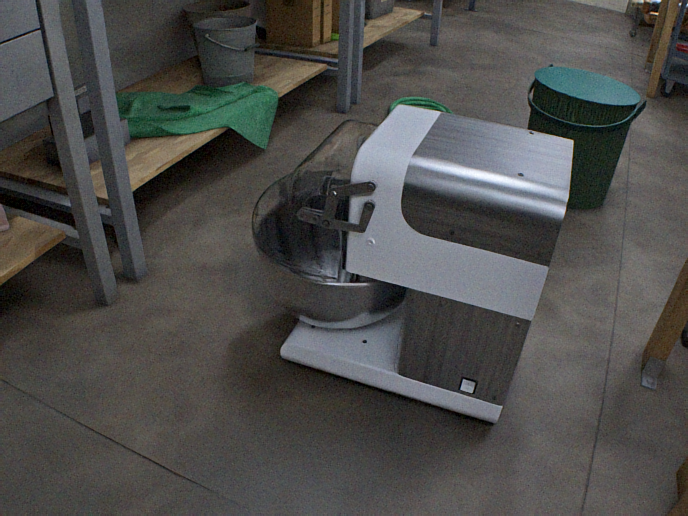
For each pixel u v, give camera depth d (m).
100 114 1.097
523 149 0.823
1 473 0.960
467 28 3.299
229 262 1.421
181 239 1.501
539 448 0.998
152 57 2.014
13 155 1.515
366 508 0.918
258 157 1.860
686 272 0.981
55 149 1.407
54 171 1.425
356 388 1.112
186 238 1.504
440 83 2.450
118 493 0.938
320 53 2.192
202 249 1.465
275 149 1.905
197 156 1.874
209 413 1.068
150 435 1.029
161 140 1.544
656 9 3.281
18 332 1.236
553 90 1.457
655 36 2.736
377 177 0.803
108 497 0.931
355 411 1.070
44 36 0.902
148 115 1.636
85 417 1.059
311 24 2.164
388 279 0.900
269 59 2.107
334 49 2.213
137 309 1.291
